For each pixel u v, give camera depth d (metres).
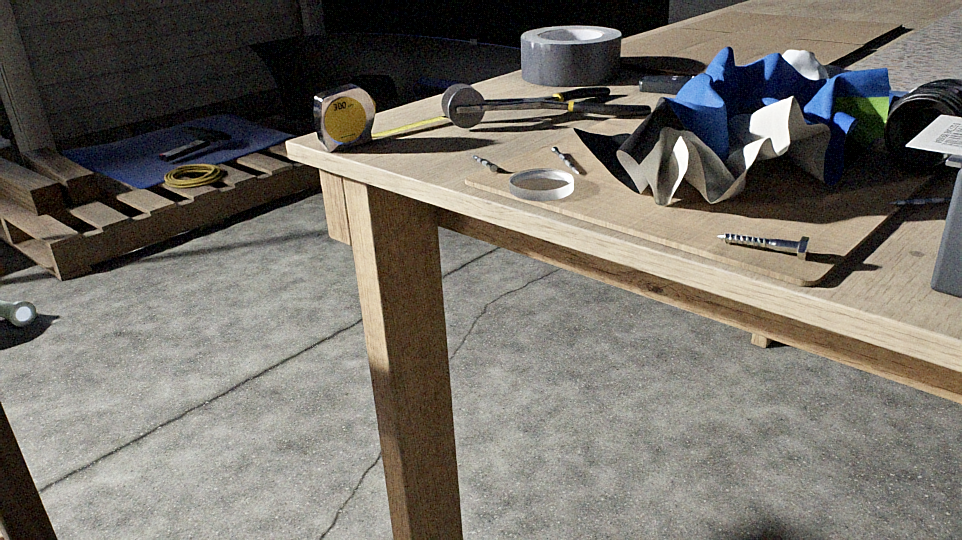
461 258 2.306
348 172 0.696
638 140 0.535
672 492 1.400
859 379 1.687
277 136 3.048
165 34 3.359
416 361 0.844
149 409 1.688
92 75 3.166
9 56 2.918
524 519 1.355
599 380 1.720
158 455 1.548
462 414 1.629
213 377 1.789
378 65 3.548
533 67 0.907
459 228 0.790
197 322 2.022
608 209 0.551
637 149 0.533
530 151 0.676
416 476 0.902
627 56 1.002
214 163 2.801
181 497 1.437
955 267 0.422
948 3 1.320
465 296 2.093
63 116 3.134
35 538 0.904
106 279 2.270
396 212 0.758
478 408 1.645
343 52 3.555
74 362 1.871
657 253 0.498
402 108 0.840
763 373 1.720
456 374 1.762
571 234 0.542
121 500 1.437
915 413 1.575
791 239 0.495
